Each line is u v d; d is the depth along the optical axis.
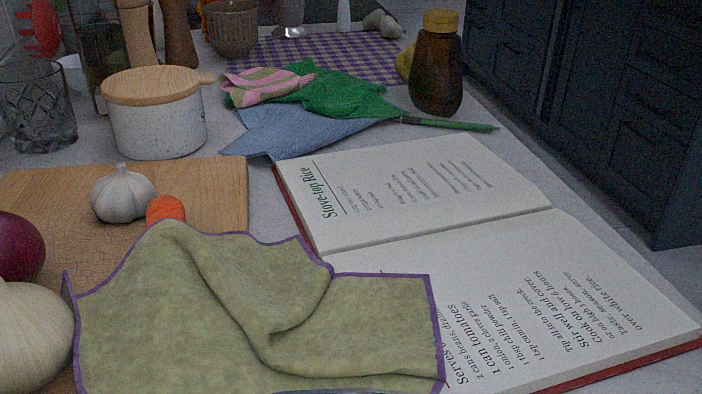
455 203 0.524
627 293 0.420
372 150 0.623
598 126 2.211
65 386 0.332
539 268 0.443
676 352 0.384
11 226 0.381
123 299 0.391
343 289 0.415
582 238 0.477
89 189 0.529
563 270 0.441
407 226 0.497
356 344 0.366
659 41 1.840
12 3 0.739
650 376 0.369
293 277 0.447
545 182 0.591
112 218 0.472
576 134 2.378
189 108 0.613
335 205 0.520
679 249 1.994
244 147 0.644
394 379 0.347
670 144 1.842
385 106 0.751
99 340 0.361
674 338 0.386
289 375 0.365
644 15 1.894
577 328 0.389
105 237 0.463
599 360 0.366
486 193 0.539
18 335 0.300
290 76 0.793
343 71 0.887
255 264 0.443
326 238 0.479
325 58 0.943
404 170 0.581
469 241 0.471
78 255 0.441
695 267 1.906
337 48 0.993
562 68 2.414
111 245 0.453
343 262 0.449
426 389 0.340
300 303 0.405
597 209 2.219
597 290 0.422
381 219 0.501
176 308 0.367
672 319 0.398
